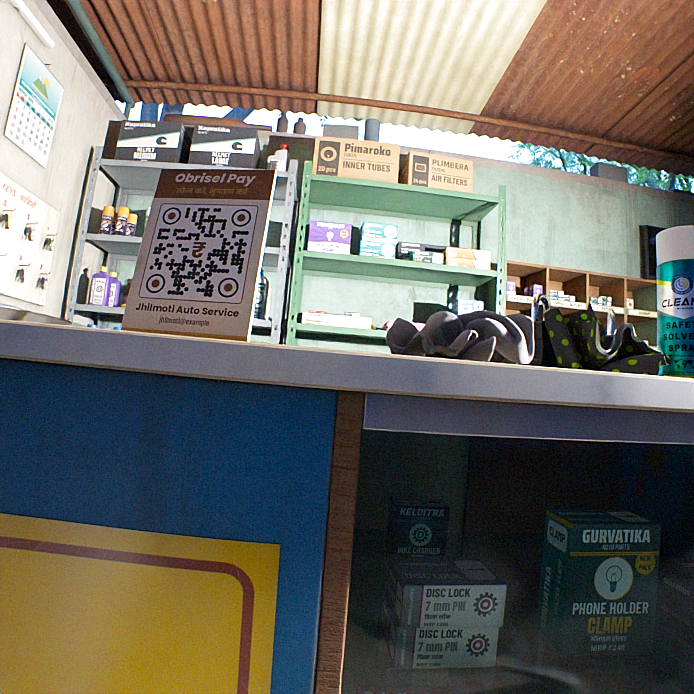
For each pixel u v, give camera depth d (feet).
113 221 6.832
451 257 6.844
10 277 4.927
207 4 6.009
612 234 8.272
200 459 0.959
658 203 8.440
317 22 6.338
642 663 2.267
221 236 1.240
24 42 4.694
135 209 7.579
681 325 1.547
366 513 2.661
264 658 0.923
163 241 1.245
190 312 1.181
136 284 1.212
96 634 0.898
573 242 8.180
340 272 7.678
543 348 1.546
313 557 0.957
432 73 7.203
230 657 0.917
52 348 0.887
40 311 5.711
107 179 7.225
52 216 5.661
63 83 5.547
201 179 1.298
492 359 1.323
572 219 8.227
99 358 0.894
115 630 0.902
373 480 2.684
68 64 5.589
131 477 0.942
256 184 1.283
